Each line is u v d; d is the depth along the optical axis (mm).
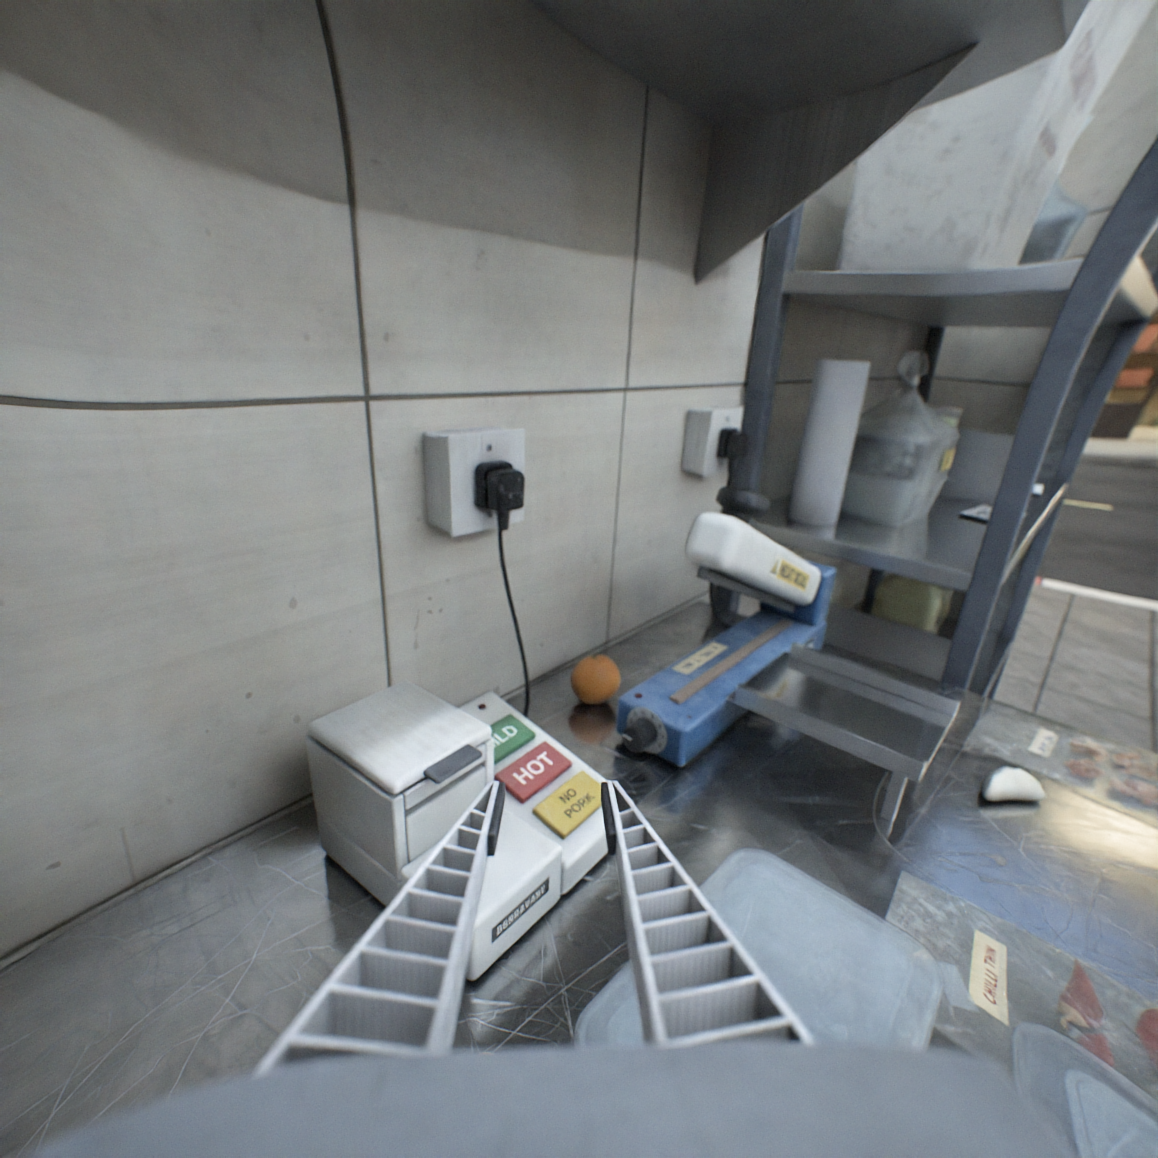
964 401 1535
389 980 118
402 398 470
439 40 420
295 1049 99
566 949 394
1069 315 633
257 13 354
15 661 343
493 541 581
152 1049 341
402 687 455
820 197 880
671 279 675
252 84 354
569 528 661
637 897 138
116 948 386
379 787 374
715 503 902
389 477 479
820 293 773
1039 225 1125
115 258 328
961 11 486
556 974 378
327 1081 72
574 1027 350
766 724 639
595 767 558
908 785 563
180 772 421
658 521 795
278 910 407
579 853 428
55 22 313
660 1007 109
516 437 518
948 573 761
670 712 560
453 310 480
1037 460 674
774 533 890
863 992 379
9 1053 352
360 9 385
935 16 485
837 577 1480
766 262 800
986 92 686
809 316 961
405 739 399
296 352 401
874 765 588
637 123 572
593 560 711
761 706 564
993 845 500
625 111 557
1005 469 695
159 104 331
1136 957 431
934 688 730
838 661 636
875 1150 68
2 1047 355
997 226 738
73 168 316
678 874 149
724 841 487
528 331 543
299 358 404
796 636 724
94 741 378
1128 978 417
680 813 512
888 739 537
